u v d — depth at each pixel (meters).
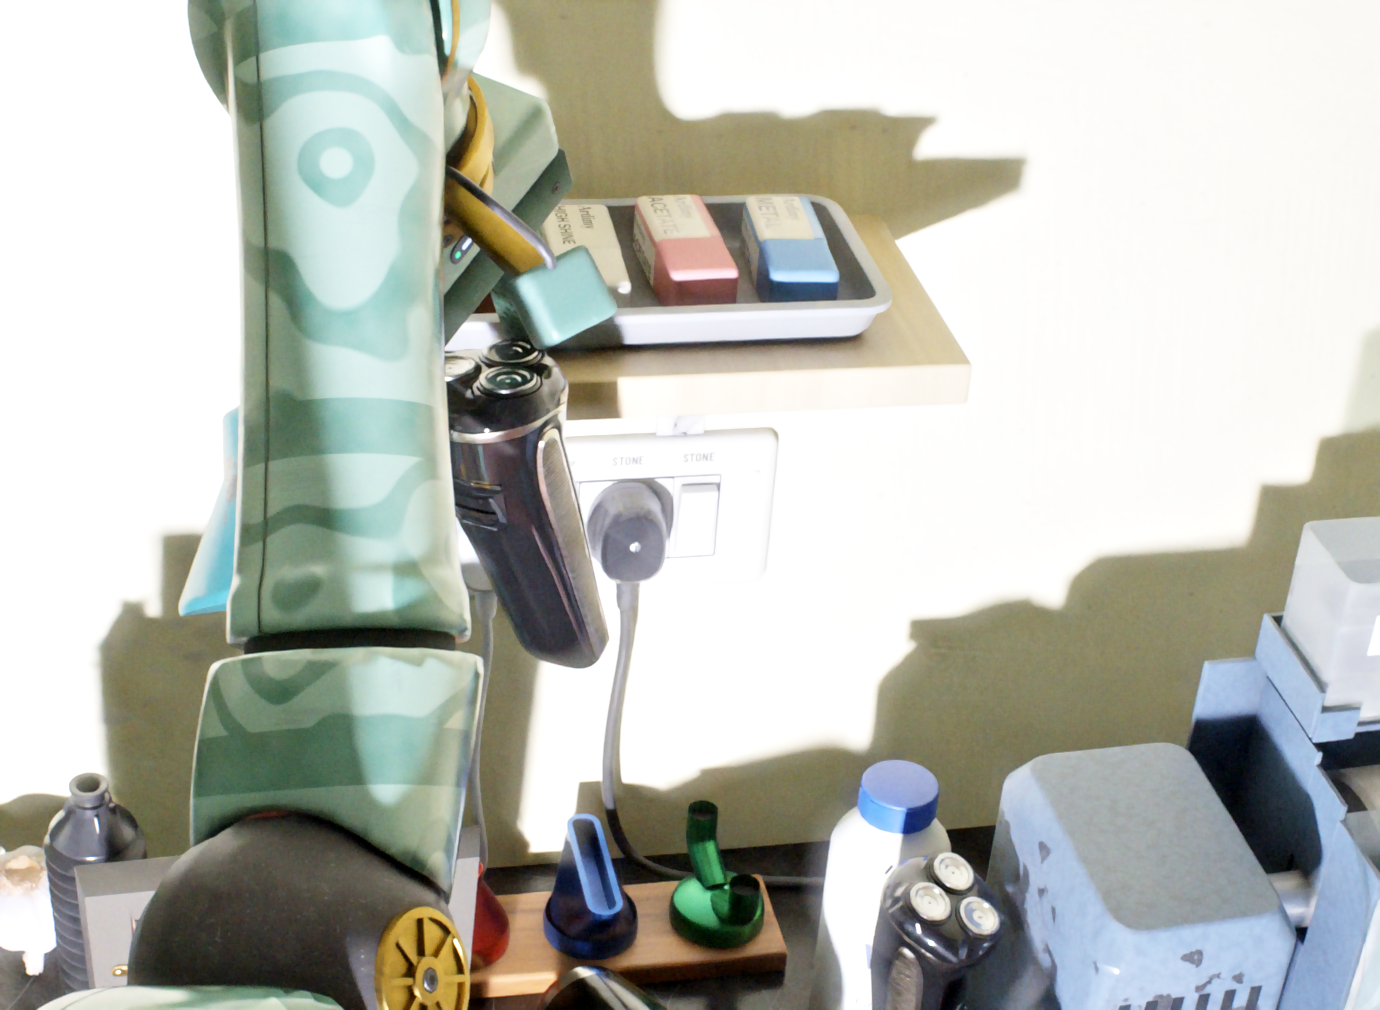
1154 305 1.214
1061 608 1.306
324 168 0.682
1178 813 1.111
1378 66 1.166
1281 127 1.173
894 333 1.048
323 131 0.683
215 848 0.634
